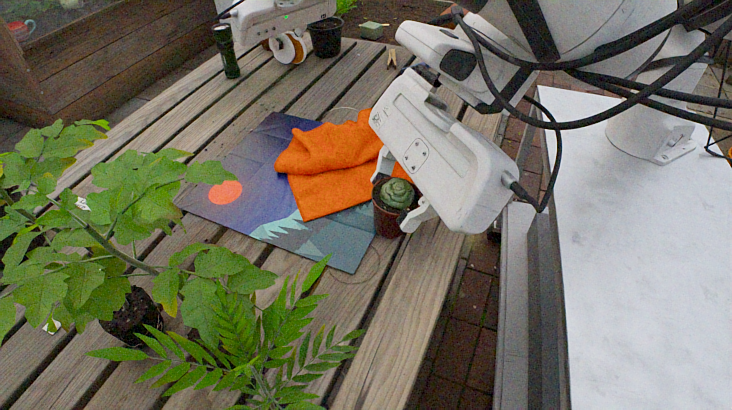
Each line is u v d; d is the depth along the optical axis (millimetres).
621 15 206
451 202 331
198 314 191
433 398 1050
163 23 2271
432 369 1111
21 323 368
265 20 631
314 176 512
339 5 1608
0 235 229
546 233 1055
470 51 294
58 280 145
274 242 440
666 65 652
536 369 826
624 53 221
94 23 1830
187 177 160
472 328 1202
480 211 318
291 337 194
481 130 591
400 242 450
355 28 1593
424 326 371
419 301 390
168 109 652
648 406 436
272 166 532
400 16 1678
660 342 494
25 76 1581
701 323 510
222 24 663
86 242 194
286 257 429
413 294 396
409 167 381
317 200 482
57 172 226
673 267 581
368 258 428
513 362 902
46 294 138
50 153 228
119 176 215
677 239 622
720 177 735
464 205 315
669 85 671
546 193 291
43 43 1656
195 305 192
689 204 681
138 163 231
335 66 741
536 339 875
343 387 329
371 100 651
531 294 1001
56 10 2048
